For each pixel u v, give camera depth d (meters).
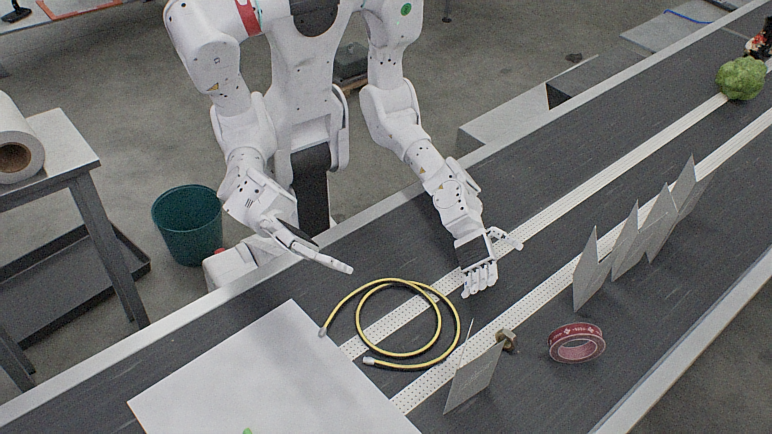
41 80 3.454
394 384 1.081
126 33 3.911
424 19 4.278
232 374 1.077
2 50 3.677
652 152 1.641
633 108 1.800
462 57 3.899
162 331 1.143
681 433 2.048
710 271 1.325
